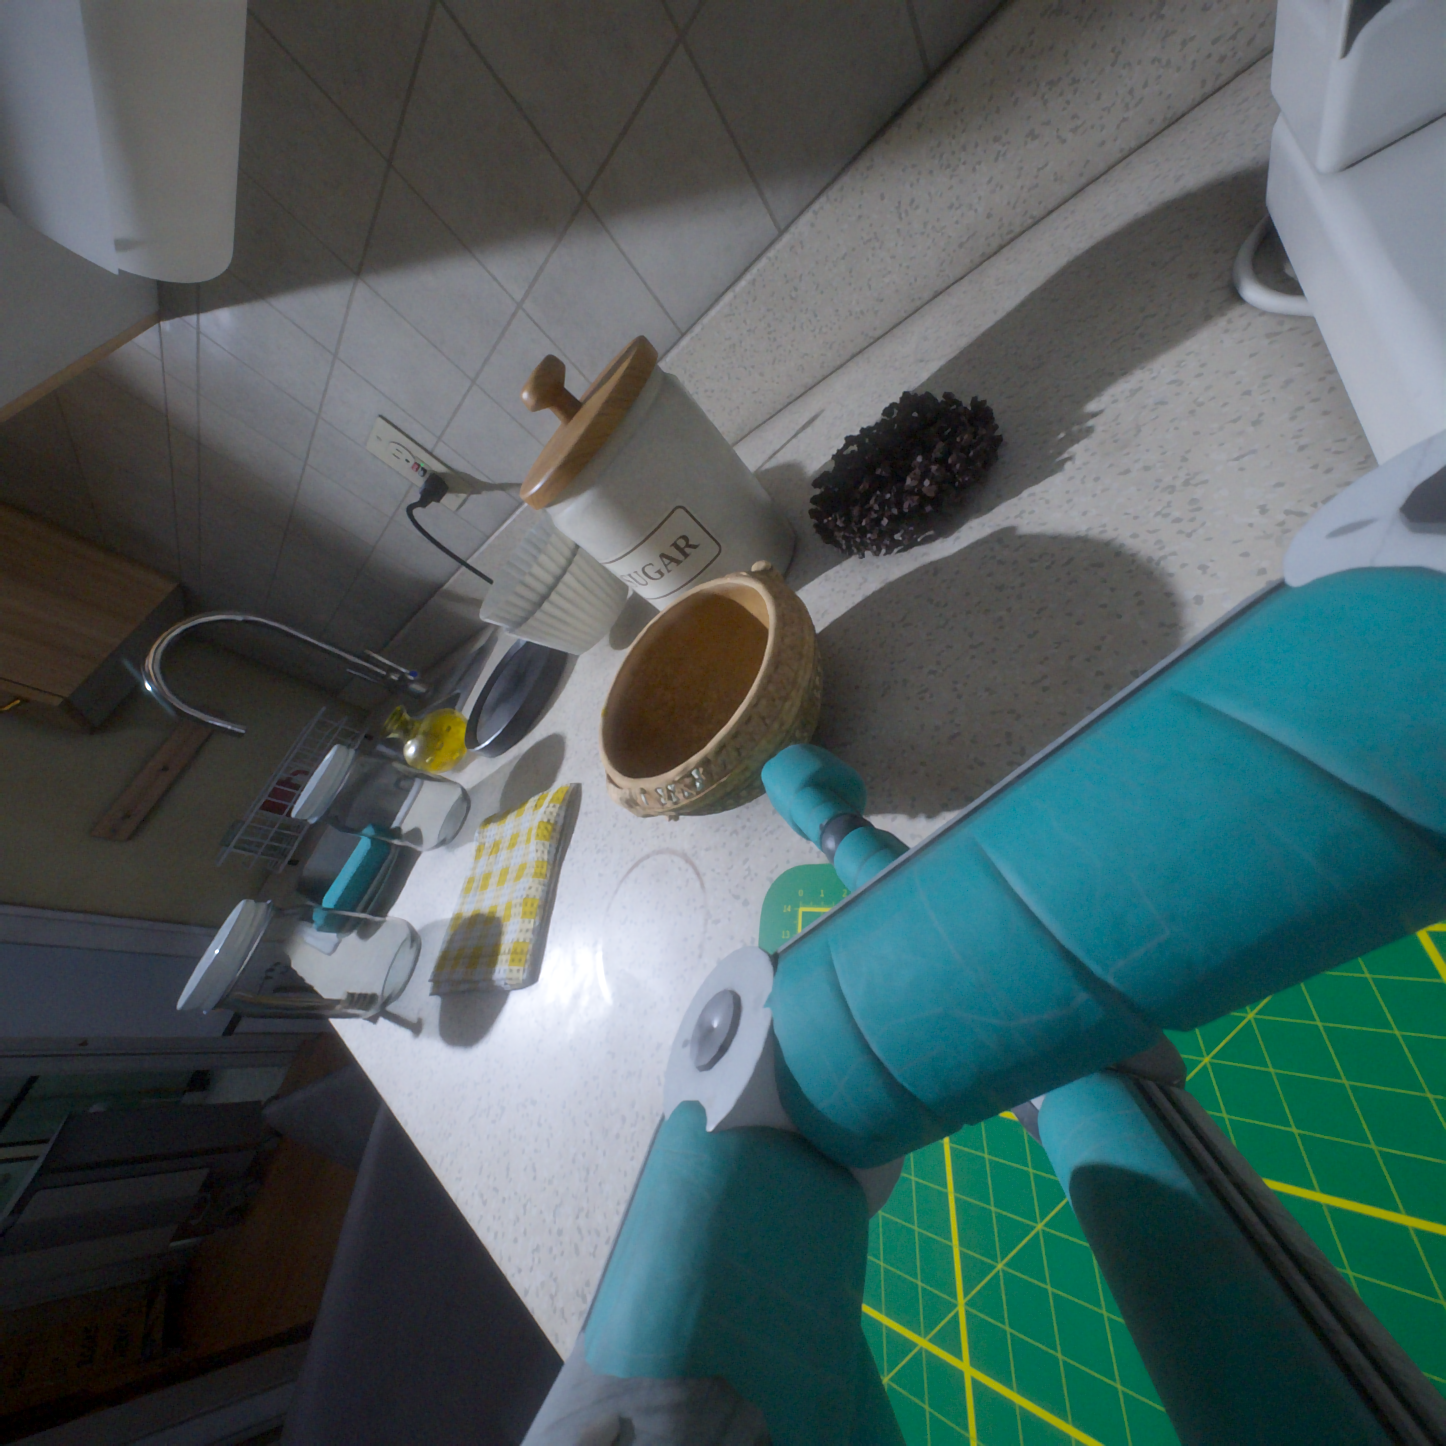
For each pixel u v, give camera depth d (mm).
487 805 463
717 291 377
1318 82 134
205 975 305
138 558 928
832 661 242
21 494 805
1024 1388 99
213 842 1206
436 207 362
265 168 360
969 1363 105
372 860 523
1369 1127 88
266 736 1317
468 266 393
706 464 251
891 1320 116
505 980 289
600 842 303
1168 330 202
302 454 610
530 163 331
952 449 231
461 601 832
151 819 1137
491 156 332
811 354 394
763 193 324
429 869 486
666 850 258
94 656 881
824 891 182
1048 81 257
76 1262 2039
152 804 1132
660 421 230
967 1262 113
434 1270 621
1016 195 296
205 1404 1055
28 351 382
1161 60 246
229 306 458
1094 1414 92
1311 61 137
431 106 316
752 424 456
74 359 424
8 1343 2104
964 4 248
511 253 380
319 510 702
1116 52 246
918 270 335
